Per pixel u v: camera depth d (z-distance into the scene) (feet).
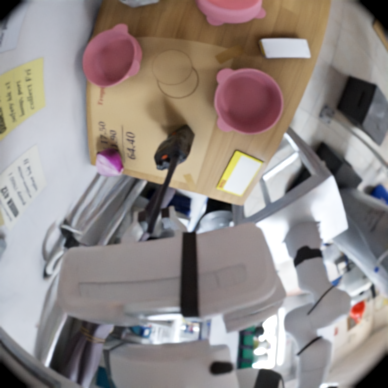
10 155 0.504
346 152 3.270
